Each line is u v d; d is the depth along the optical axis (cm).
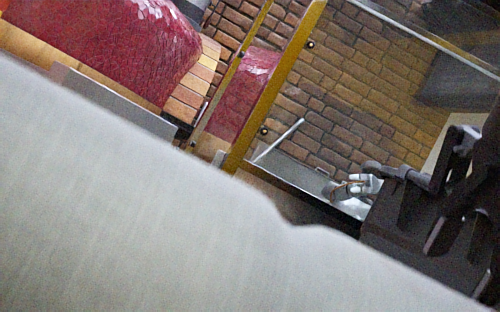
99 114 39.7
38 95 37.7
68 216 35.1
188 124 497.6
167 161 39.3
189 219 37.4
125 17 449.0
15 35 426.6
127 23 450.6
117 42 450.3
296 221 333.6
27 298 34.3
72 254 34.8
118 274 35.2
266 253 38.4
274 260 38.6
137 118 374.7
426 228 273.6
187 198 38.0
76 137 37.1
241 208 39.5
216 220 38.0
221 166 322.4
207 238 37.3
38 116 36.7
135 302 35.3
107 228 35.5
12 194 34.5
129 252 35.6
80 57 441.5
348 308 38.8
